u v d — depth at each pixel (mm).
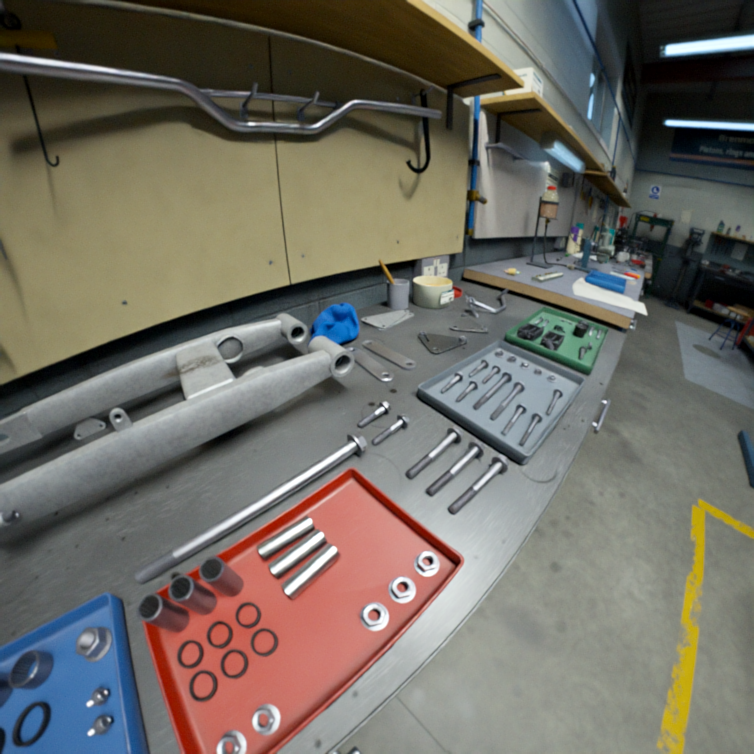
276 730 114
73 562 188
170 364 410
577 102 1246
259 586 206
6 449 248
